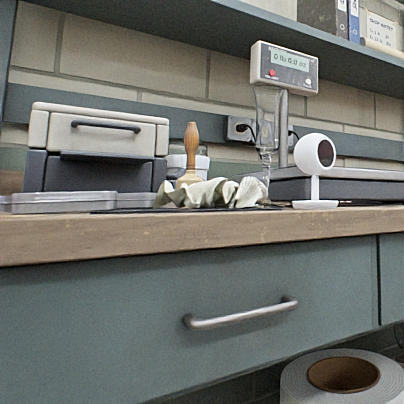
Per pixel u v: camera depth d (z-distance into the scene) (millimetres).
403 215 572
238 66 1297
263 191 515
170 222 354
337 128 1560
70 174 565
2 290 295
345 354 1120
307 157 519
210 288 399
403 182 812
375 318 553
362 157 1635
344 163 1565
